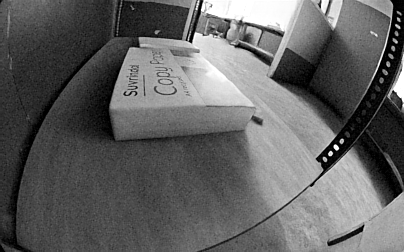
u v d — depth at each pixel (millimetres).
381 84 103
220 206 136
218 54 1782
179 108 166
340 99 1439
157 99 164
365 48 870
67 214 73
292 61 1540
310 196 395
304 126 832
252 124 276
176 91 190
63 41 208
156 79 205
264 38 3157
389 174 739
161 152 171
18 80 78
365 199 404
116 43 530
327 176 501
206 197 141
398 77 578
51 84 197
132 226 96
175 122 178
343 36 1145
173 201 128
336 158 202
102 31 537
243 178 172
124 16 684
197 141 202
